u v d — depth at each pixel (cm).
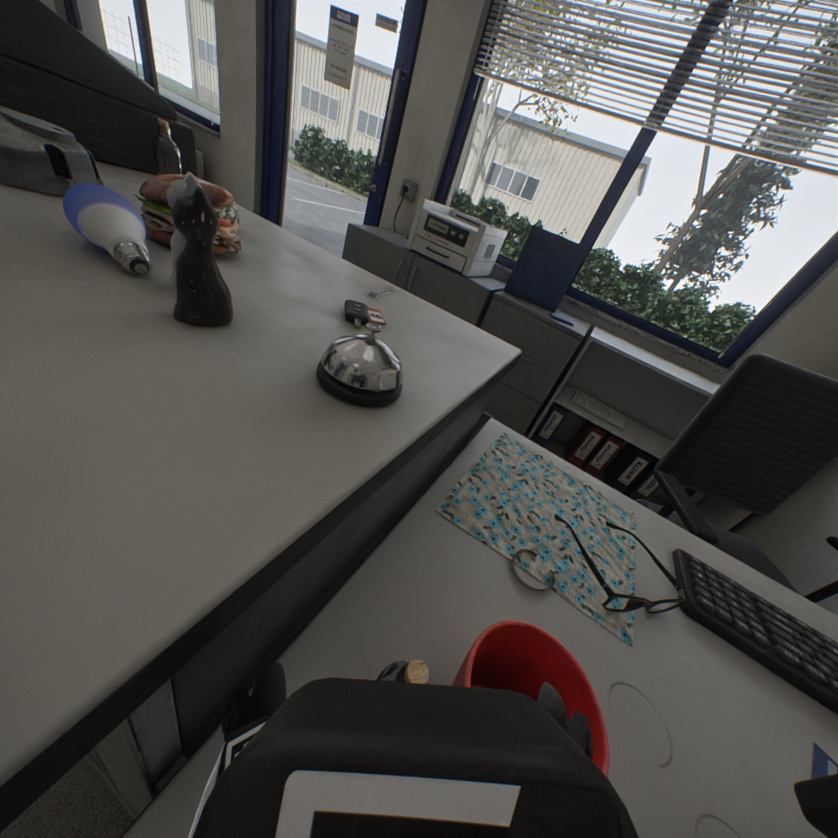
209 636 16.8
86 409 21.8
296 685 28.1
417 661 23.1
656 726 35.4
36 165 44.7
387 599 36.3
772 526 153.5
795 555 136.7
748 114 145.0
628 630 43.3
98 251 38.9
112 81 64.9
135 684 13.7
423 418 34.1
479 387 45.1
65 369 23.8
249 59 227.8
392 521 48.2
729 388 103.8
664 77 151.1
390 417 32.3
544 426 194.4
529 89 171.2
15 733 11.5
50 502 16.9
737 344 174.7
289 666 28.9
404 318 55.7
